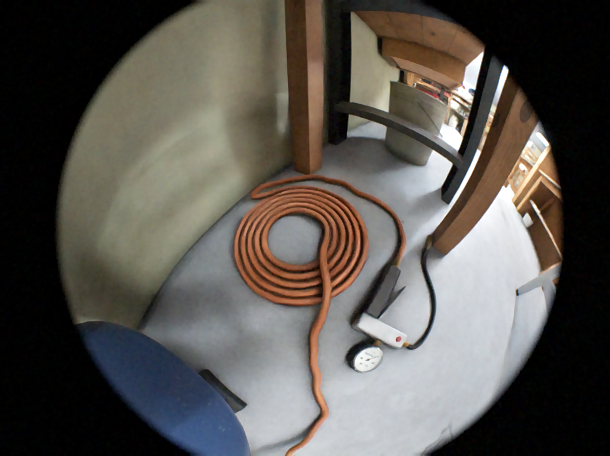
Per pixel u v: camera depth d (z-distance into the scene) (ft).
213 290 0.956
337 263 1.082
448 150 0.977
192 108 0.551
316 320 0.814
